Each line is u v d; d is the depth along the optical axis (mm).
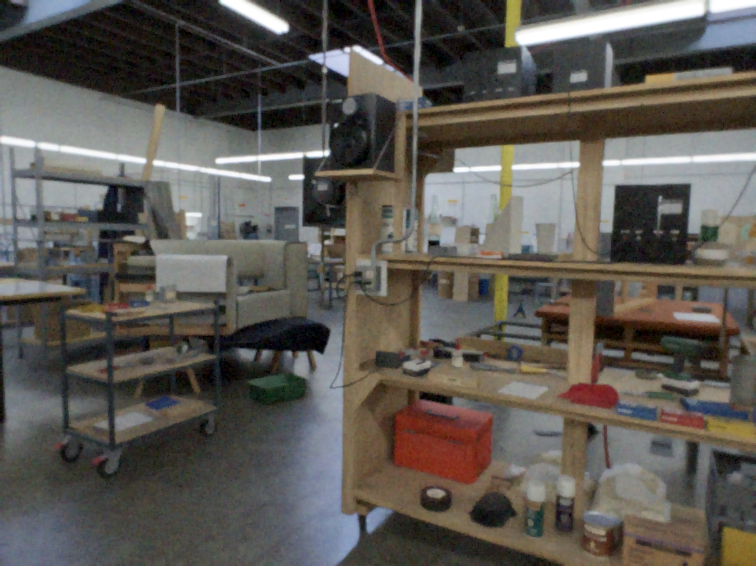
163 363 3167
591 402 1850
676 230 1798
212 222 15678
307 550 2228
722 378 2933
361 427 2402
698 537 1778
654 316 3174
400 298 2653
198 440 3372
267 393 4079
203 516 2475
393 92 2452
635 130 2156
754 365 1840
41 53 11081
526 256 1979
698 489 2856
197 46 10088
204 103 14741
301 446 3314
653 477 2166
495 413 4017
